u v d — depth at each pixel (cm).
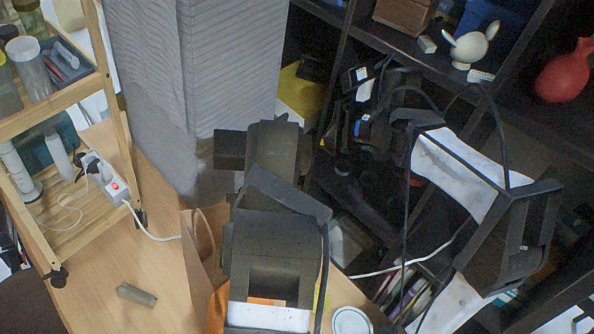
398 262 101.3
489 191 45.2
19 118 64.2
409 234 92.9
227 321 24.7
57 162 100.3
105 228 96.3
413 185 88.4
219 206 69.0
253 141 28.4
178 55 72.6
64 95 68.0
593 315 166.6
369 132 66.2
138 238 104.8
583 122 57.2
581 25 68.3
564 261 76.5
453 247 91.1
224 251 23.8
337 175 104.8
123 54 97.0
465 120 92.6
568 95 55.7
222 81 80.3
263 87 91.8
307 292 22.4
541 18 50.6
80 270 99.1
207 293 63.8
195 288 76.0
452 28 73.2
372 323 90.5
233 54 77.8
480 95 61.2
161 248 102.9
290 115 103.5
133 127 119.1
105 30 256.4
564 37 70.9
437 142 49.8
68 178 105.1
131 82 96.8
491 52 66.2
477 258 47.4
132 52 90.4
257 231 22.7
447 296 56.2
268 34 81.8
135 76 95.3
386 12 71.7
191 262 69.6
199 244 76.3
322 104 102.9
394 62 100.6
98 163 97.0
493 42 65.3
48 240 95.1
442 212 97.2
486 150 93.0
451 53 64.6
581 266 65.2
